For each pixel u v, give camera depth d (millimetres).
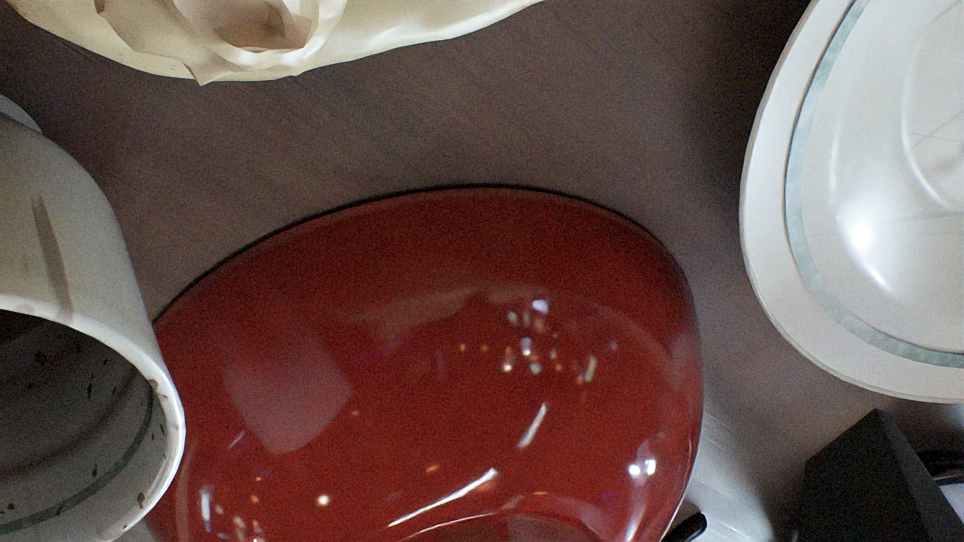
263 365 269
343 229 273
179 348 279
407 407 264
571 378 272
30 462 243
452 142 271
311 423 266
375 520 268
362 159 269
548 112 272
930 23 272
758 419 359
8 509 240
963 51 280
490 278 271
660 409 286
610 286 282
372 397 264
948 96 288
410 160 272
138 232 269
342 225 274
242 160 262
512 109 269
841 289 301
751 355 340
